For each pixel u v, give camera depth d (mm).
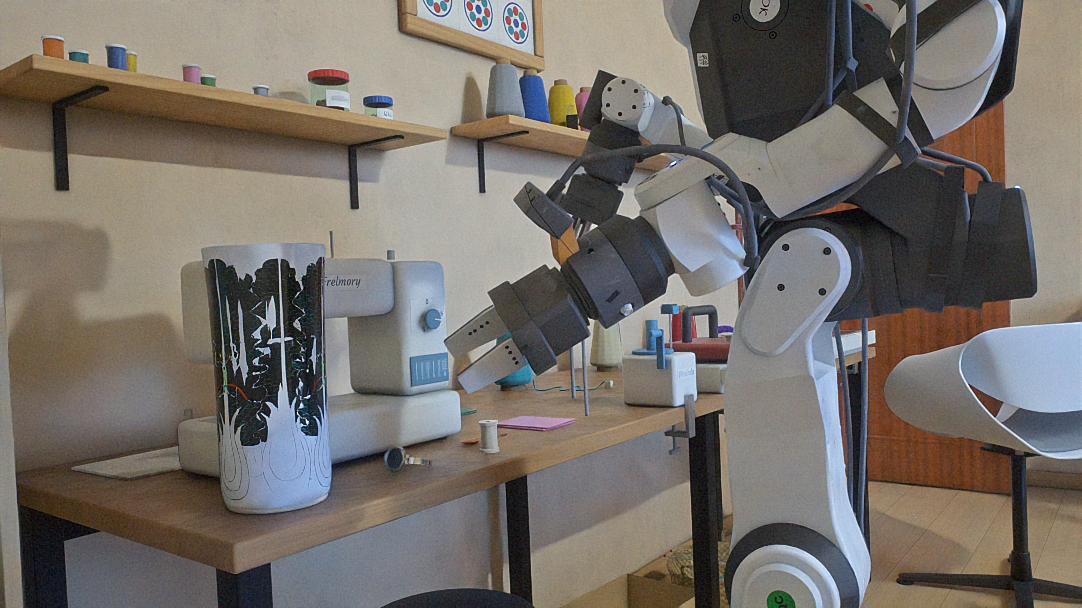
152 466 1125
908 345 3631
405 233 1782
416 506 953
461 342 786
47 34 1210
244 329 854
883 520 3156
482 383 732
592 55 2393
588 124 1305
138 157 1316
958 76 597
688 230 736
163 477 1071
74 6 1241
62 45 1107
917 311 3602
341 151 1646
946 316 3531
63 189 1218
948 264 792
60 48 1102
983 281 787
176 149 1367
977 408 2122
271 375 859
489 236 2007
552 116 2102
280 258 859
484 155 1998
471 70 1966
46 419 1199
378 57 1730
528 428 1311
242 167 1466
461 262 1924
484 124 1839
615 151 697
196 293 1024
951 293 812
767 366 858
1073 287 3439
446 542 1866
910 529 3031
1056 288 3477
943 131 652
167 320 1349
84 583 1237
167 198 1353
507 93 1877
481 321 782
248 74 1479
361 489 959
